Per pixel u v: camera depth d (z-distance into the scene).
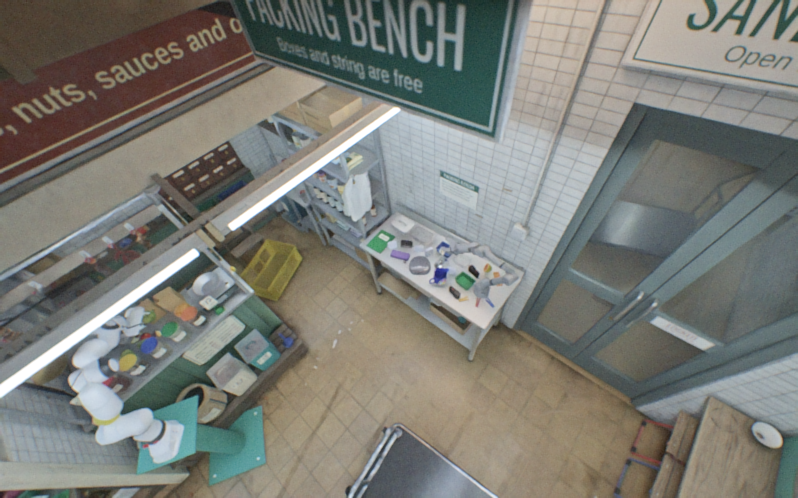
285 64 0.737
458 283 2.240
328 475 2.366
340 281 3.413
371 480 2.037
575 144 1.359
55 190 1.069
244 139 3.654
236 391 2.504
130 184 1.224
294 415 2.647
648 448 2.250
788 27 0.785
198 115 1.283
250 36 0.758
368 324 3.072
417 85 0.517
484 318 2.084
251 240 3.631
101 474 1.819
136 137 1.169
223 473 2.439
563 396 2.508
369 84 0.592
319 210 3.763
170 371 2.241
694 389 1.860
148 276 1.027
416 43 0.466
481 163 1.788
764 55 0.840
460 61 0.438
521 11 0.350
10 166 0.941
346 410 2.625
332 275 3.473
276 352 2.668
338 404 2.660
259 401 2.748
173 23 1.058
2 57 0.557
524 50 1.245
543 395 2.528
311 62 0.666
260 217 3.991
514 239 2.033
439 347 2.857
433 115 0.538
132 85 1.057
